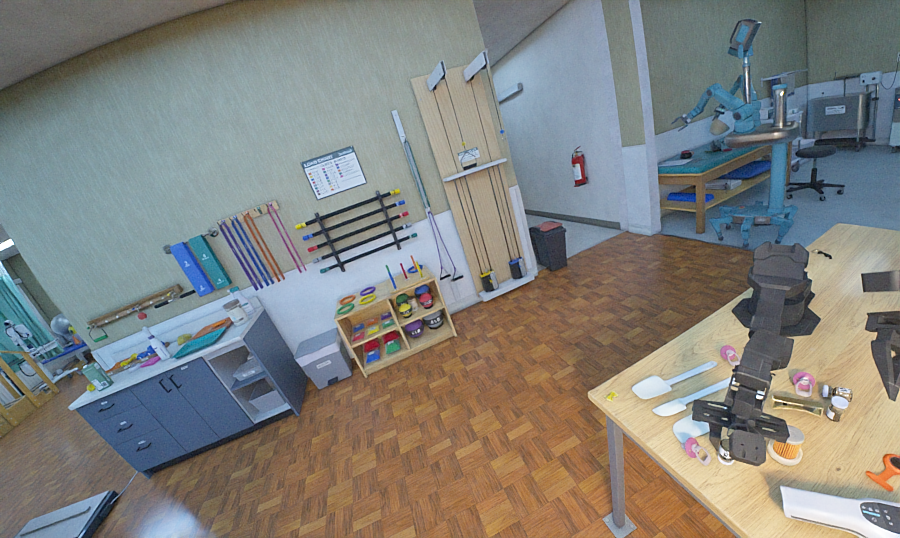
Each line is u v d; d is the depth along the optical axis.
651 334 1.859
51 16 1.229
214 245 2.178
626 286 2.438
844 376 0.561
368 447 1.746
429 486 1.411
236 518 1.512
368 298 2.381
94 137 1.753
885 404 0.472
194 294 2.222
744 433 0.422
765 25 3.274
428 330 2.658
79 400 1.689
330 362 2.399
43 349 4.621
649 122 2.732
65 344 5.829
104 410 1.711
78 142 1.727
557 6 2.928
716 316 0.878
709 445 0.565
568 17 2.967
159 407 1.856
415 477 1.478
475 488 1.336
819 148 2.558
